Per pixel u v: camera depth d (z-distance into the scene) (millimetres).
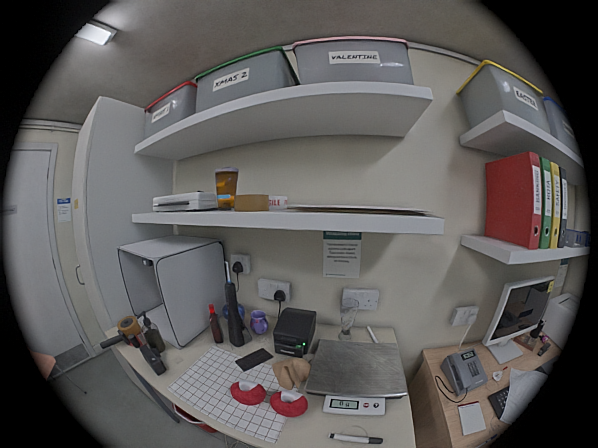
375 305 653
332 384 384
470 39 239
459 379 347
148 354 375
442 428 213
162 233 873
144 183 729
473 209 519
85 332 741
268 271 800
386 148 603
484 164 472
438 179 557
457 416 208
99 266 485
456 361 408
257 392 335
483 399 204
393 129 524
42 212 465
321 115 486
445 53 398
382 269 664
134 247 573
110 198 543
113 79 473
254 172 761
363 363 454
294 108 446
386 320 679
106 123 432
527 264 411
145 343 458
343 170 661
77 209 466
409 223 354
